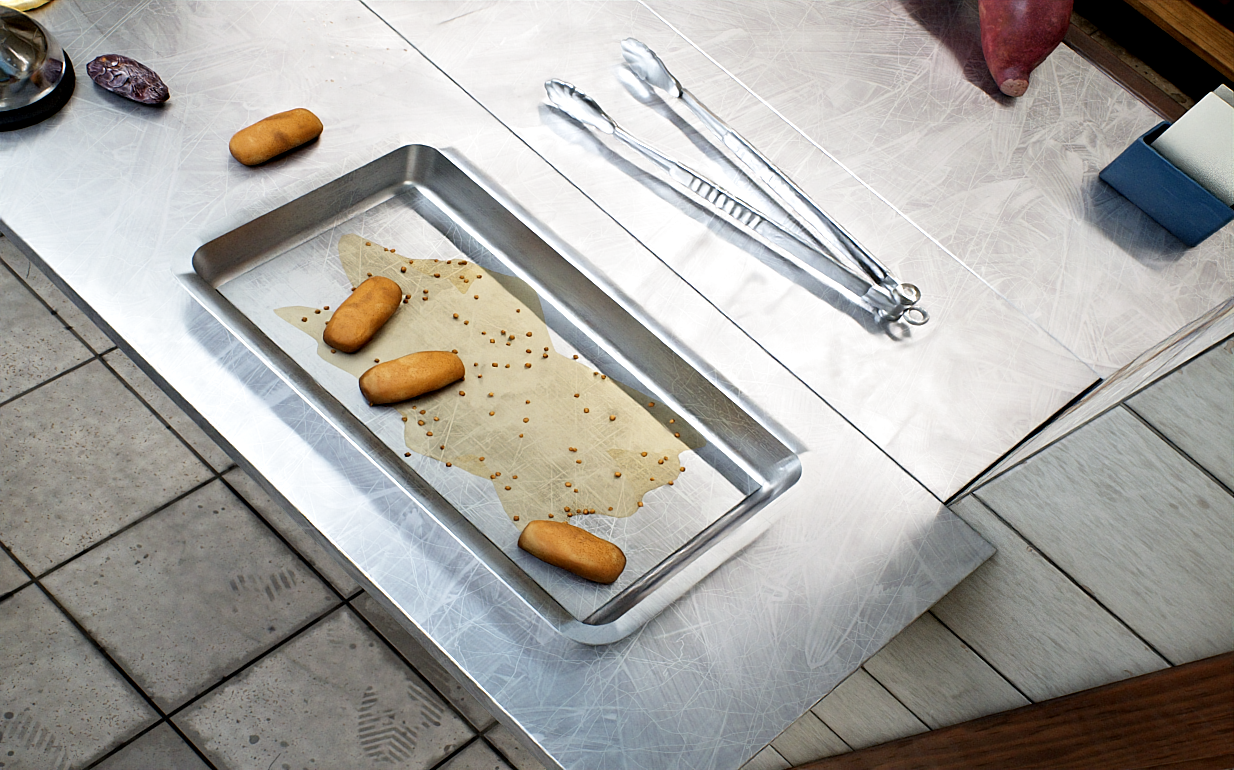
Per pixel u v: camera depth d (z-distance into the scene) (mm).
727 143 834
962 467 765
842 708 1054
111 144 751
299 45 814
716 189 799
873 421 768
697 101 833
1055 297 842
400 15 843
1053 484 670
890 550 729
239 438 681
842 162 860
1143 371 659
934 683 911
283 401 696
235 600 1629
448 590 665
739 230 815
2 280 1772
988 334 816
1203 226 868
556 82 811
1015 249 855
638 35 877
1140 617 693
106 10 796
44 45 730
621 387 738
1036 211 875
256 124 757
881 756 1031
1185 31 2353
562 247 734
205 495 1686
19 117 737
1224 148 829
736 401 709
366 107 802
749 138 854
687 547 702
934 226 850
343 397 700
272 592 1644
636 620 637
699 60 878
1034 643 784
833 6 930
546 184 802
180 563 1637
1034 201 879
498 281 755
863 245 830
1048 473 667
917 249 838
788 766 1237
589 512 697
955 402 786
